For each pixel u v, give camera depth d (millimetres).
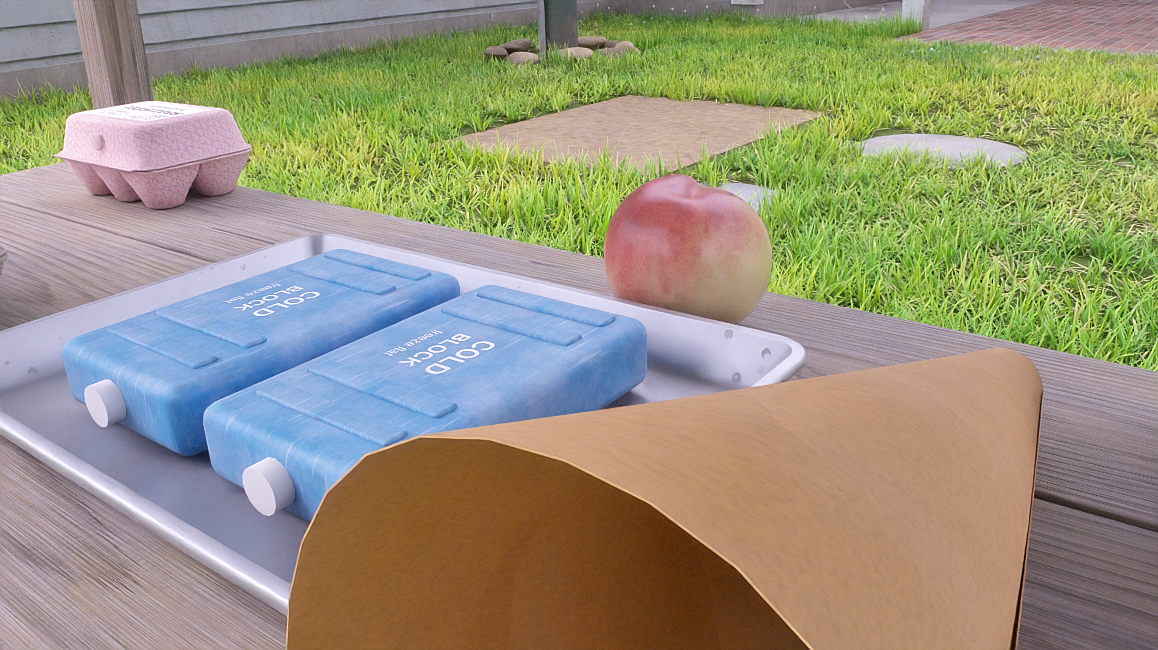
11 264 624
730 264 443
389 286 445
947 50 3761
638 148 2207
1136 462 349
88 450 378
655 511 250
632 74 3492
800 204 1573
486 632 212
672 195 453
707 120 2529
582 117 2624
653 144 2246
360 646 188
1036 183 1765
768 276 465
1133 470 343
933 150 1926
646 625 243
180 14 3712
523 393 343
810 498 141
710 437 152
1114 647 257
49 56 3338
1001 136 2244
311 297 438
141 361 375
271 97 3211
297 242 564
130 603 289
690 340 428
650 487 123
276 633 275
